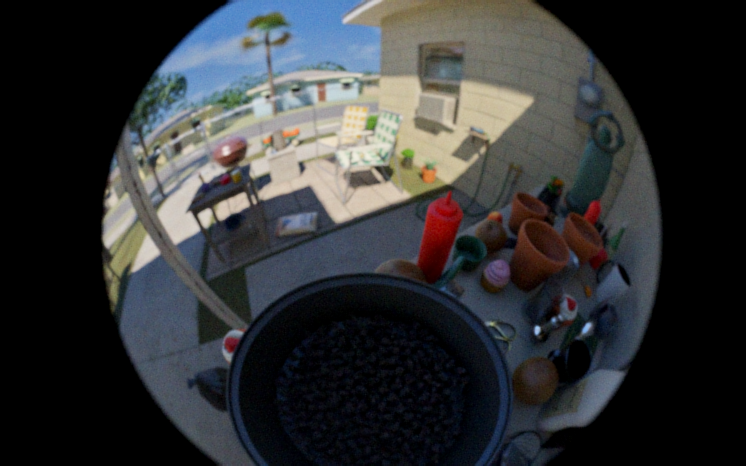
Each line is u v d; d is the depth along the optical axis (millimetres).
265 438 97
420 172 2608
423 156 2591
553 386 144
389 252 1526
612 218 632
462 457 91
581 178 468
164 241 379
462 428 138
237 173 1103
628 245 314
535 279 314
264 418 124
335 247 1553
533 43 637
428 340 227
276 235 1584
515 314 317
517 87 1073
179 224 1773
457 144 2013
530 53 738
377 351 217
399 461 116
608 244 346
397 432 149
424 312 236
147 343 549
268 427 116
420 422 148
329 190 2207
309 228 1636
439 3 960
